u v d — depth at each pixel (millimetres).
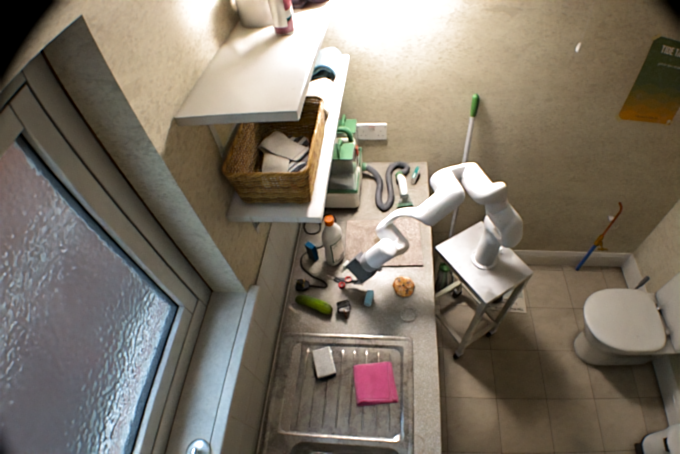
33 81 458
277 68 753
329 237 1372
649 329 1740
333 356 1319
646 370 2062
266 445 1156
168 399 869
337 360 1310
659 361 2019
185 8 679
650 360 2004
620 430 1890
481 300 1589
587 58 1325
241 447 1039
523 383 2091
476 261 1667
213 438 862
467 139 1661
